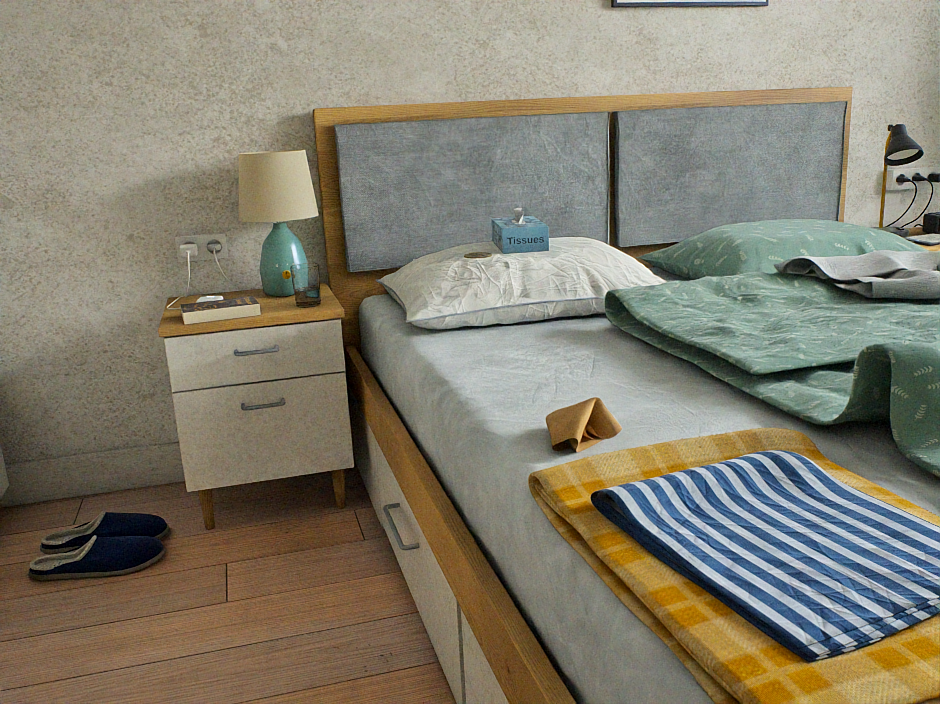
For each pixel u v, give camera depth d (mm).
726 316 1686
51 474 2370
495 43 2415
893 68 2786
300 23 2262
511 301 1920
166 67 2201
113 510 2308
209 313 2002
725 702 682
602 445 1233
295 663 1611
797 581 801
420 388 1643
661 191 2562
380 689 1526
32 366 2297
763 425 1280
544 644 1055
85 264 2269
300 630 1717
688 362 1614
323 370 2097
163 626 1752
